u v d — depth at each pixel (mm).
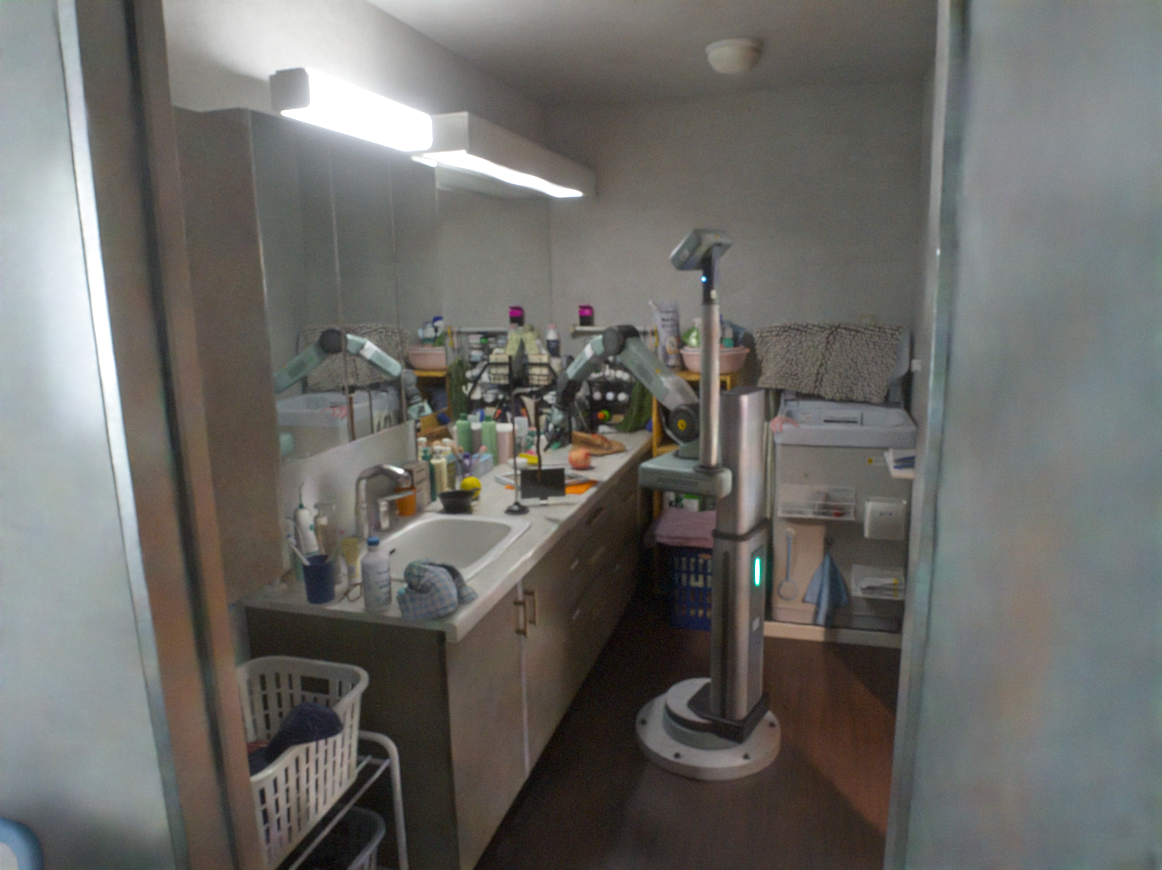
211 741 869
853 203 3538
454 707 1801
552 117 3848
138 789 839
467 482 2683
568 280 3987
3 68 704
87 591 801
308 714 1468
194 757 845
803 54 2977
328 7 2126
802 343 3544
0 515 818
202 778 857
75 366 746
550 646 2470
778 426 3191
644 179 3782
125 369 744
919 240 3400
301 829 1506
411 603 1779
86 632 814
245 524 1005
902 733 615
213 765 873
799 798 2284
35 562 816
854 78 3350
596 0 2362
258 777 1337
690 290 3824
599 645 3059
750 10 2472
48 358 754
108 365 735
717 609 2387
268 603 1864
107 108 709
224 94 1767
